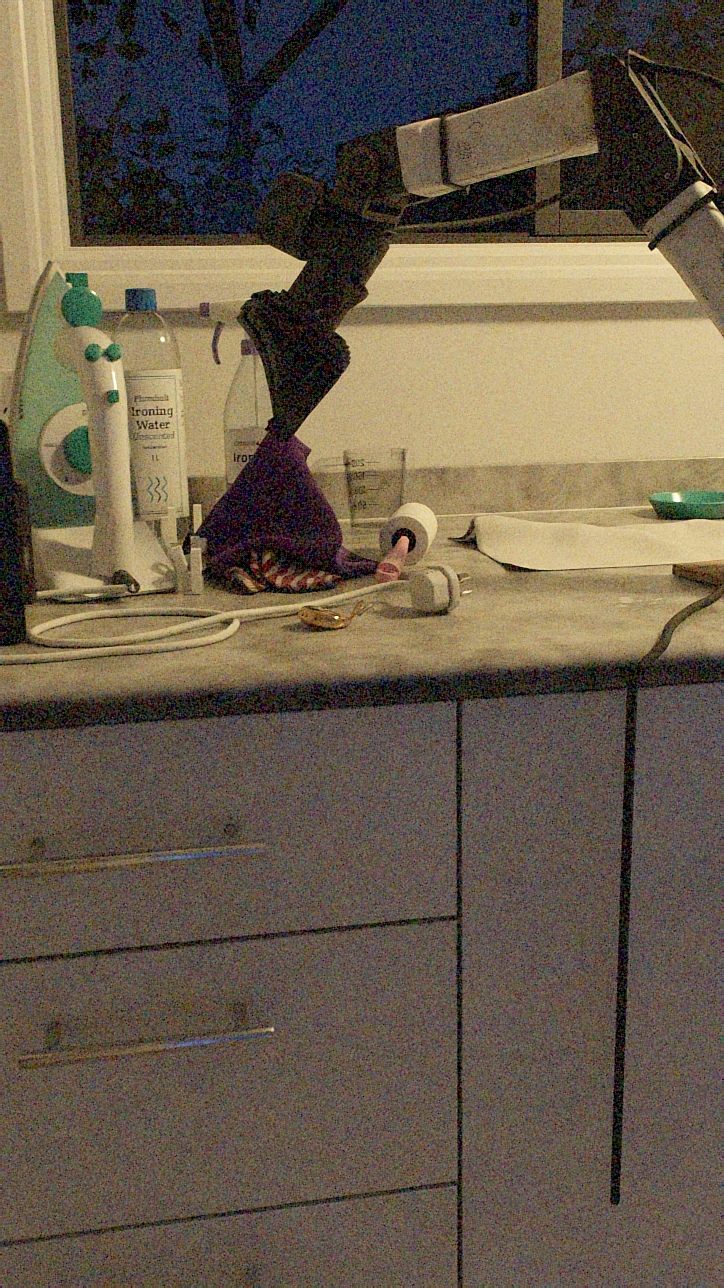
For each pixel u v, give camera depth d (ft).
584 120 3.266
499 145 3.414
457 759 2.823
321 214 3.749
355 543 4.230
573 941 2.936
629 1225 3.159
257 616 3.084
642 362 4.924
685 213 3.194
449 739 2.761
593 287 4.760
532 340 4.827
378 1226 3.029
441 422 4.840
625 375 4.924
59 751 2.614
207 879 2.739
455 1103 2.985
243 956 2.798
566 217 4.995
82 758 2.626
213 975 2.796
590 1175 3.102
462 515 4.861
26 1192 2.842
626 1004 2.842
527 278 4.708
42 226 4.385
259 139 11.677
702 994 3.034
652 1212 3.162
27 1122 2.802
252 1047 2.855
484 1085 2.987
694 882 2.956
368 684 2.621
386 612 3.098
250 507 3.770
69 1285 2.918
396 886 2.823
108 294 4.462
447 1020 2.928
